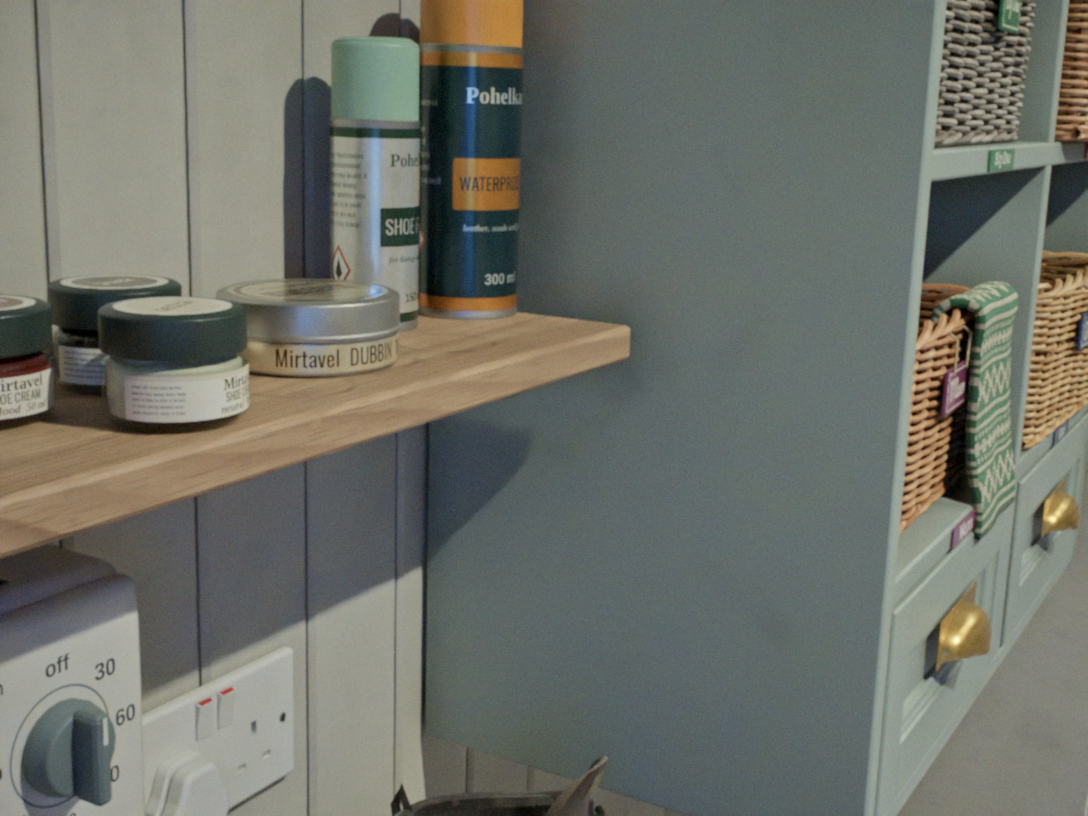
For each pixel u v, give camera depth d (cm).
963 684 105.9
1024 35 102.6
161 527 77.3
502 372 73.9
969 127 92.3
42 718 58.6
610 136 87.0
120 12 69.9
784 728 87.9
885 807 89.5
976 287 105.2
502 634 98.0
